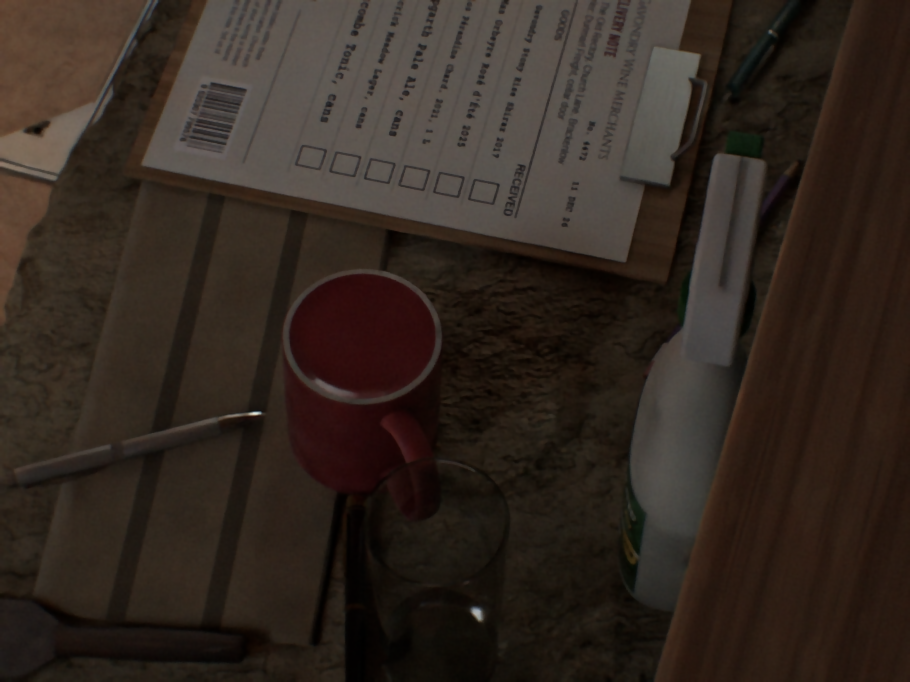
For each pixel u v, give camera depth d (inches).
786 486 14.79
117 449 45.74
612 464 46.17
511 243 48.84
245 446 46.20
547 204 49.35
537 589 44.62
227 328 47.77
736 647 14.17
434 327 43.40
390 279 43.96
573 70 51.44
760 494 14.76
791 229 15.96
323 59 51.59
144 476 45.82
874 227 15.92
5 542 45.17
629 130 50.50
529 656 43.84
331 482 45.40
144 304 48.09
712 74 51.47
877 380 15.24
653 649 43.93
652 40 51.95
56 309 48.13
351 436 43.48
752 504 14.72
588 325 48.05
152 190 49.76
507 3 52.55
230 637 43.52
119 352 47.43
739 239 36.44
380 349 43.16
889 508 14.71
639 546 42.24
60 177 50.33
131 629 43.65
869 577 14.44
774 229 49.38
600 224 49.06
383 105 50.85
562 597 44.53
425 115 50.70
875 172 16.19
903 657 14.13
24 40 74.89
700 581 14.42
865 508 14.71
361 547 44.67
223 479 45.78
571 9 52.45
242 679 43.54
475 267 48.86
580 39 51.95
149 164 49.90
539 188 49.59
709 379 39.15
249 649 43.87
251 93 51.03
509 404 47.01
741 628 14.24
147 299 48.16
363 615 43.92
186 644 43.39
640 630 44.15
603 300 48.40
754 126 50.92
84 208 49.58
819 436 15.00
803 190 16.14
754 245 36.46
